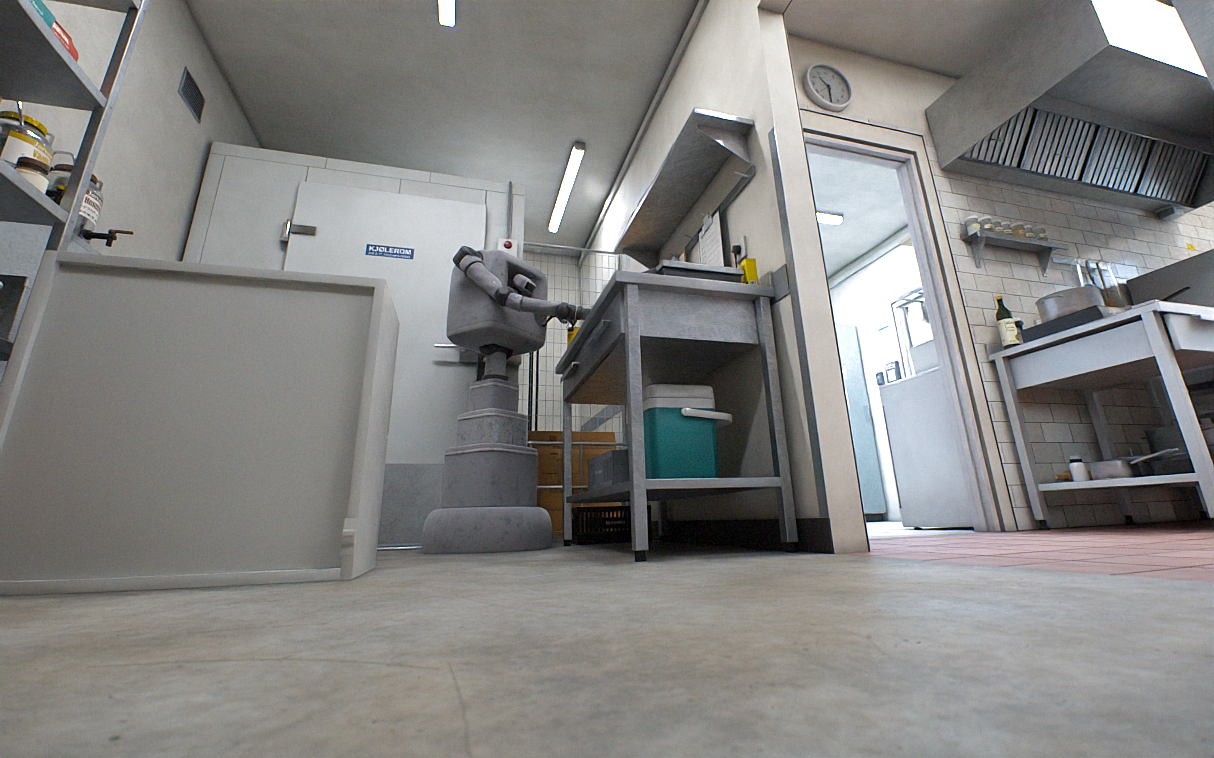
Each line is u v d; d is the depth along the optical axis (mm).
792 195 1917
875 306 5448
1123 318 2126
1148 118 3269
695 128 2166
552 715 337
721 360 2083
